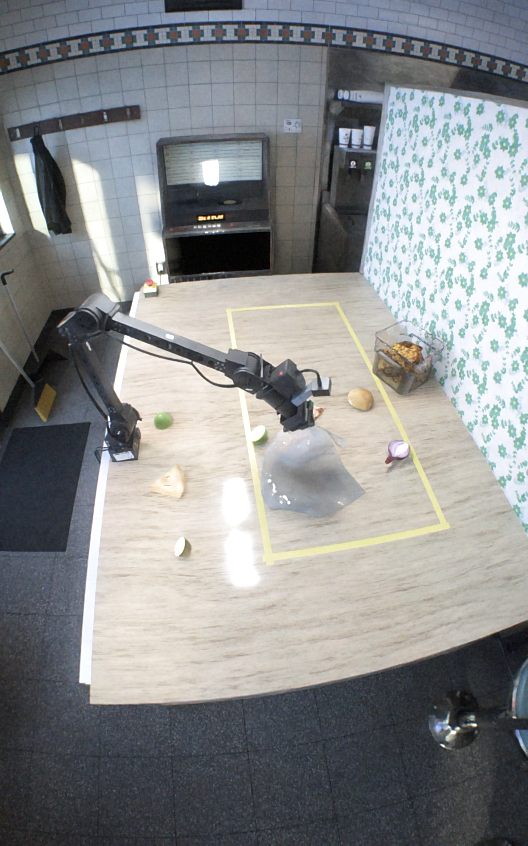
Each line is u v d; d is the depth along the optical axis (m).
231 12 1.797
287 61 2.058
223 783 1.066
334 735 1.193
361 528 1.039
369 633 0.829
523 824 0.859
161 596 0.898
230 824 0.957
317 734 1.199
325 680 0.754
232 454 1.228
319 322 1.762
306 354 1.591
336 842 0.904
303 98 2.249
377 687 1.321
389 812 0.966
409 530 1.028
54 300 3.123
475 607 0.852
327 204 2.789
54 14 1.625
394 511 1.074
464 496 1.099
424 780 1.036
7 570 1.639
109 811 0.959
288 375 0.851
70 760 1.077
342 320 1.777
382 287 1.903
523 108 0.765
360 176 2.517
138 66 1.968
